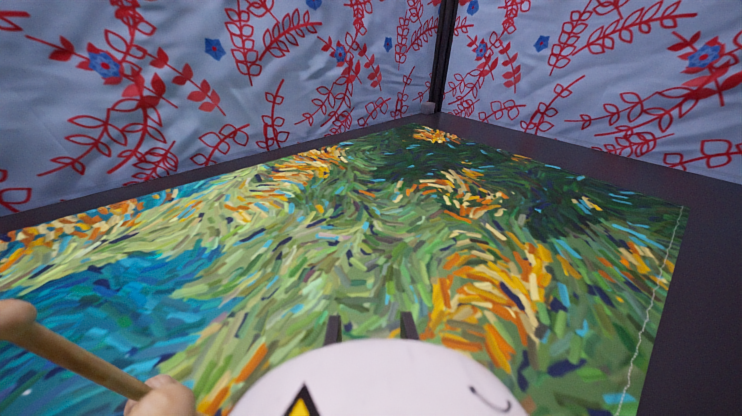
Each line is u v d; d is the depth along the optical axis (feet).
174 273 0.706
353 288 0.659
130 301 0.632
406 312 0.279
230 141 1.321
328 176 1.192
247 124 1.334
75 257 0.761
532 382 0.479
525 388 0.471
